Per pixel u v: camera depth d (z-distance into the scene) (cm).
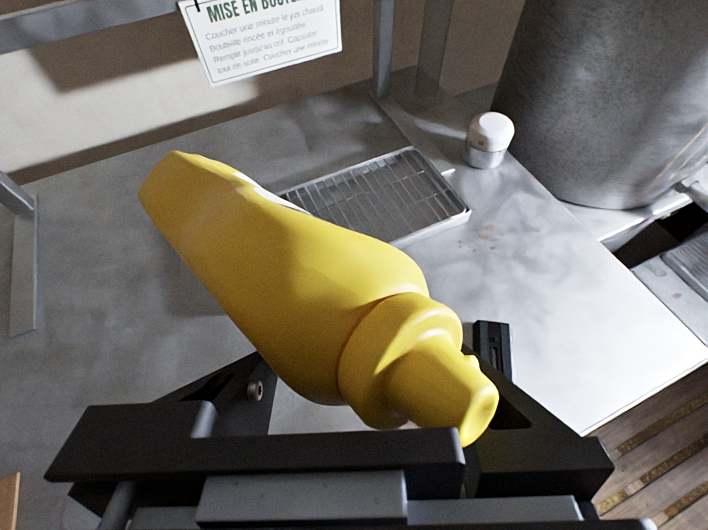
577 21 45.9
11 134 60.7
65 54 55.5
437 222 47.2
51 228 51.7
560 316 42.2
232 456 7.4
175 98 67.2
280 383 39.3
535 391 37.9
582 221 61.5
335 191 53.1
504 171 54.5
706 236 96.3
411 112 62.4
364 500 6.7
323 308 10.0
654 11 39.7
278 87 73.6
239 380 10.8
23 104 58.1
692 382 115.5
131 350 41.8
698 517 97.3
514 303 43.2
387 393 9.5
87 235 50.8
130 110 65.7
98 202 54.0
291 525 6.8
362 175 52.2
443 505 7.0
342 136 59.8
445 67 87.7
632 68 44.5
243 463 7.3
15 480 34.8
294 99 77.1
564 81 51.0
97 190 55.4
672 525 96.6
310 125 61.6
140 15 41.1
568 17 46.7
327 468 7.1
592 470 8.8
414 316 9.4
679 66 42.1
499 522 6.7
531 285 44.4
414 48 80.0
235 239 10.5
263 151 58.6
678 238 144.2
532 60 54.5
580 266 45.5
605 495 100.7
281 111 63.8
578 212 62.5
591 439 9.3
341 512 6.6
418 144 57.3
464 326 41.9
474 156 53.4
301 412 37.7
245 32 46.7
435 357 9.2
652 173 54.9
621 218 61.5
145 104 65.9
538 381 38.4
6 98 56.5
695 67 41.7
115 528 7.1
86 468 7.5
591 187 59.3
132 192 54.9
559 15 47.8
